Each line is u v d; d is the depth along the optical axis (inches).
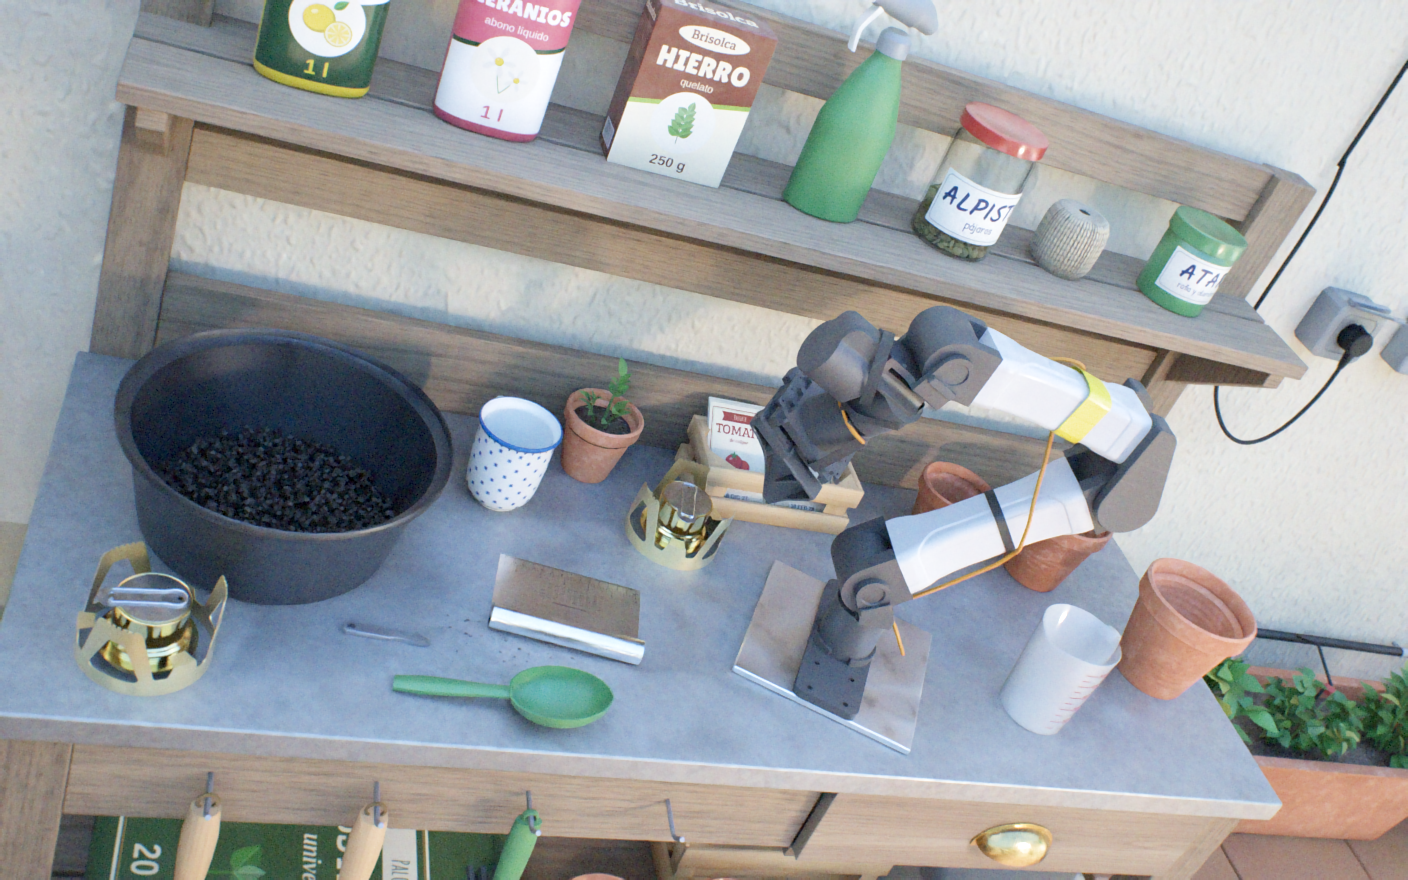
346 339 57.72
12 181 52.84
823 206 54.95
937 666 59.27
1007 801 55.44
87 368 54.22
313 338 53.56
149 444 49.81
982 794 54.73
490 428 56.74
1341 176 67.54
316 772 46.60
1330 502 82.77
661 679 52.21
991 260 58.85
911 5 51.19
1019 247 61.46
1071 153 60.73
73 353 57.88
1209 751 61.72
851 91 52.80
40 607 44.14
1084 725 59.80
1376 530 85.47
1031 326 66.34
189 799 46.00
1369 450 80.65
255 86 46.20
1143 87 61.81
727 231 51.48
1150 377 69.60
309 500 52.03
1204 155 62.44
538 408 56.86
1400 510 84.79
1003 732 57.33
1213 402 75.23
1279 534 83.55
